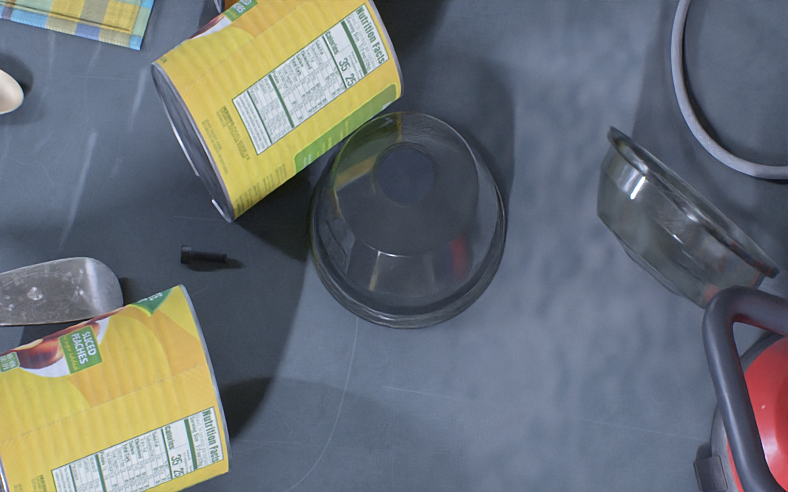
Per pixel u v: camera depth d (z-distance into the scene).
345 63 1.127
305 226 1.169
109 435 1.037
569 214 1.173
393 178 1.182
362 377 1.129
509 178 1.183
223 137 1.113
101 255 1.161
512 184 1.181
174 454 1.049
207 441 1.052
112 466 1.041
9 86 1.204
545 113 1.201
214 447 1.055
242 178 1.124
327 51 1.124
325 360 1.133
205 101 1.113
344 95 1.132
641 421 1.118
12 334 1.139
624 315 1.145
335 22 1.125
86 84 1.209
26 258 1.160
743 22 1.229
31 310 1.122
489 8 1.233
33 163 1.186
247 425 1.116
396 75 1.143
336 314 1.145
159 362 1.045
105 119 1.199
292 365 1.132
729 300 1.075
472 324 1.143
